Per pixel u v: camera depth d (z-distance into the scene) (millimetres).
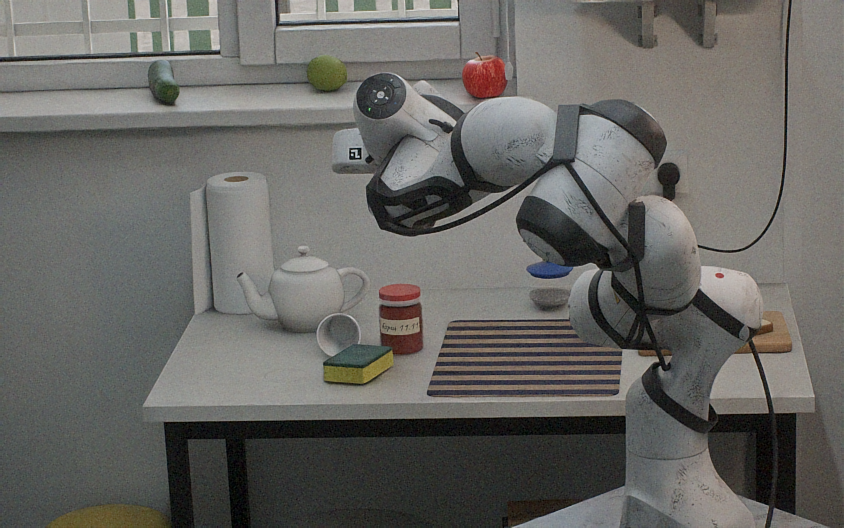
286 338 3814
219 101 4006
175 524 3605
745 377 3533
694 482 3124
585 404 3469
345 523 3844
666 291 2906
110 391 4156
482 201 4002
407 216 3085
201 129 4004
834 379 4044
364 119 3146
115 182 4043
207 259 3967
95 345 4133
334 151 3351
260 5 4063
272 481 4182
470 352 3696
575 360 3636
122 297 4103
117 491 4211
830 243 3974
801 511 4119
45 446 4197
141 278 4090
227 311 3956
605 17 3893
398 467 4155
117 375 4147
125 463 4194
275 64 4114
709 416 3175
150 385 4147
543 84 3935
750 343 3152
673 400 3092
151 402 3541
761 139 3932
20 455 4206
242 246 3917
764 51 3888
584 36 3905
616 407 3467
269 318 3838
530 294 3915
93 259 4087
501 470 4141
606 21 3895
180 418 3526
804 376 3525
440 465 4147
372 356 3600
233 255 3921
